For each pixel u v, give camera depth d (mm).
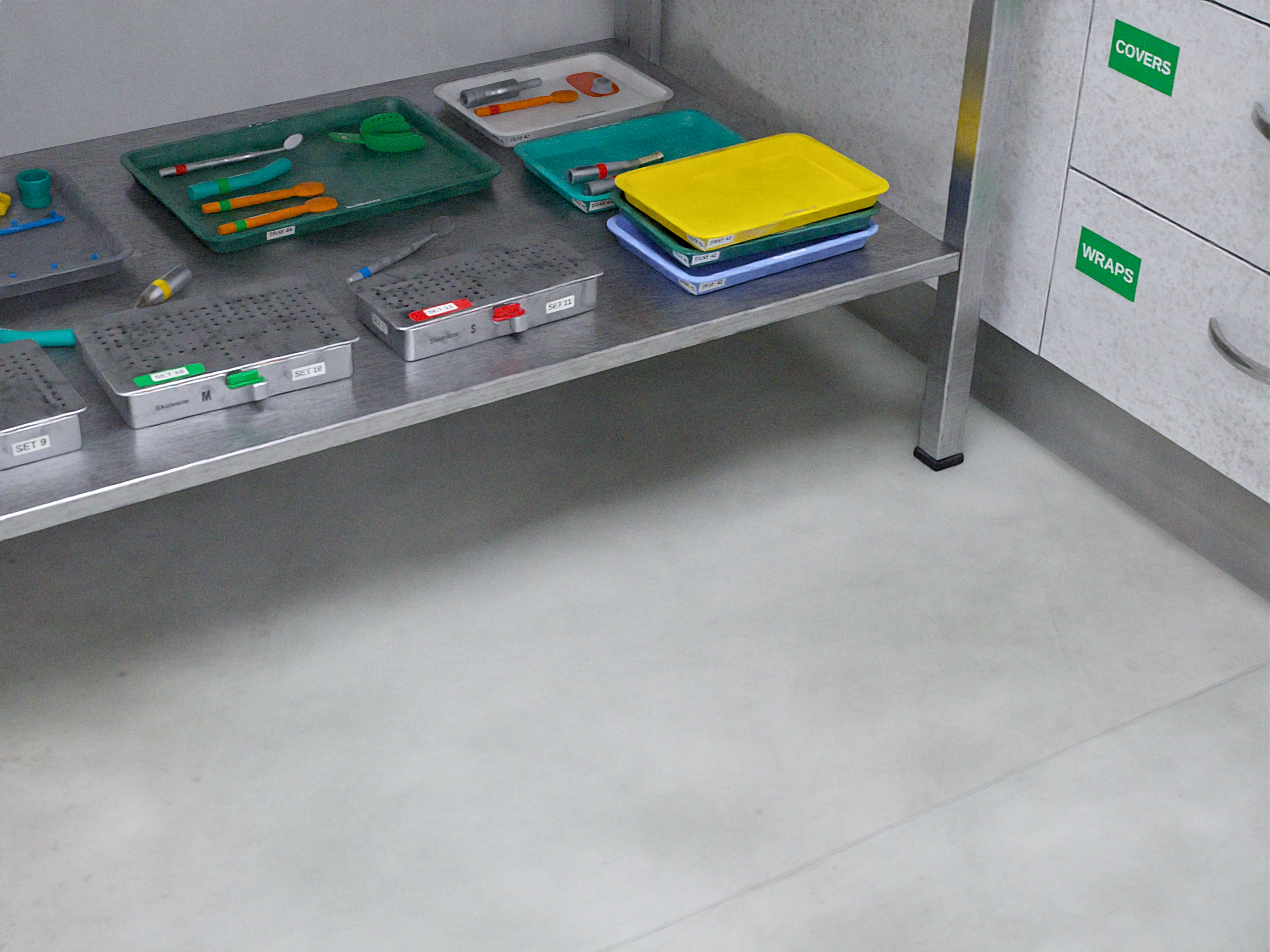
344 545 2038
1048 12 1990
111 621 1922
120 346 1828
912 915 1628
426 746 1784
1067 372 2109
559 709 1832
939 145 2190
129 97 2270
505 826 1701
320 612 1943
